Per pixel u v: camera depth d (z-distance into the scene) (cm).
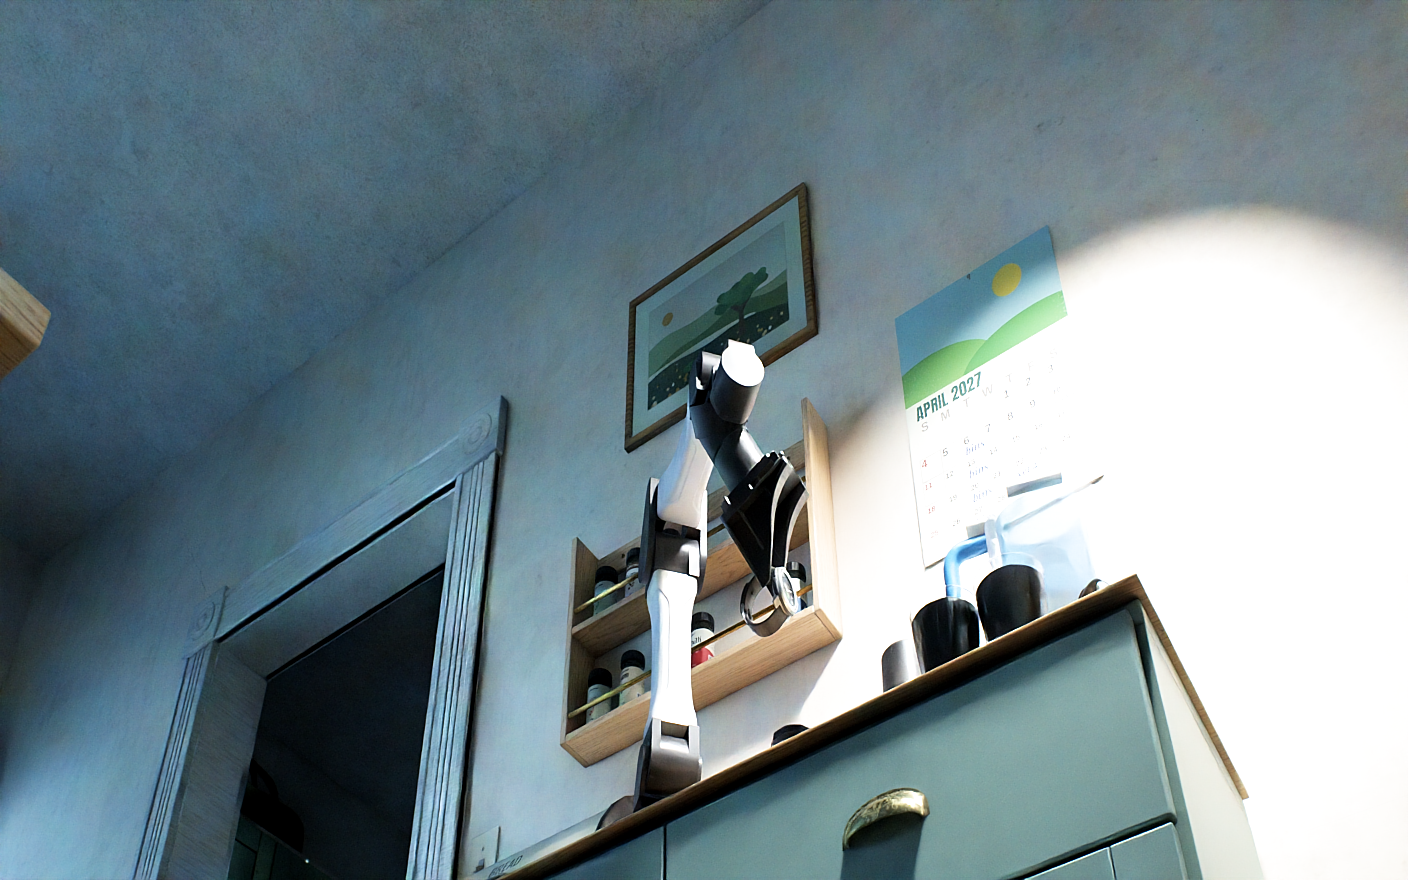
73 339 362.5
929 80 251.2
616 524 248.5
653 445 252.5
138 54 307.2
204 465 379.2
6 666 400.0
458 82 313.4
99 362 368.0
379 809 520.5
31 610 410.4
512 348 301.9
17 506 405.0
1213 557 169.0
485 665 253.7
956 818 124.7
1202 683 162.2
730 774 144.6
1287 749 152.1
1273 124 195.0
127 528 393.0
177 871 293.1
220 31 303.8
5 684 396.3
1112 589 125.1
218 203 334.4
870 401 221.1
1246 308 183.2
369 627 446.4
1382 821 142.3
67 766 345.3
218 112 317.5
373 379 338.0
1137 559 175.7
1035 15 240.5
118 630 364.2
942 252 226.9
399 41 306.2
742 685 208.5
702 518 184.4
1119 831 114.2
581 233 306.3
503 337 306.7
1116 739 118.3
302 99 315.6
